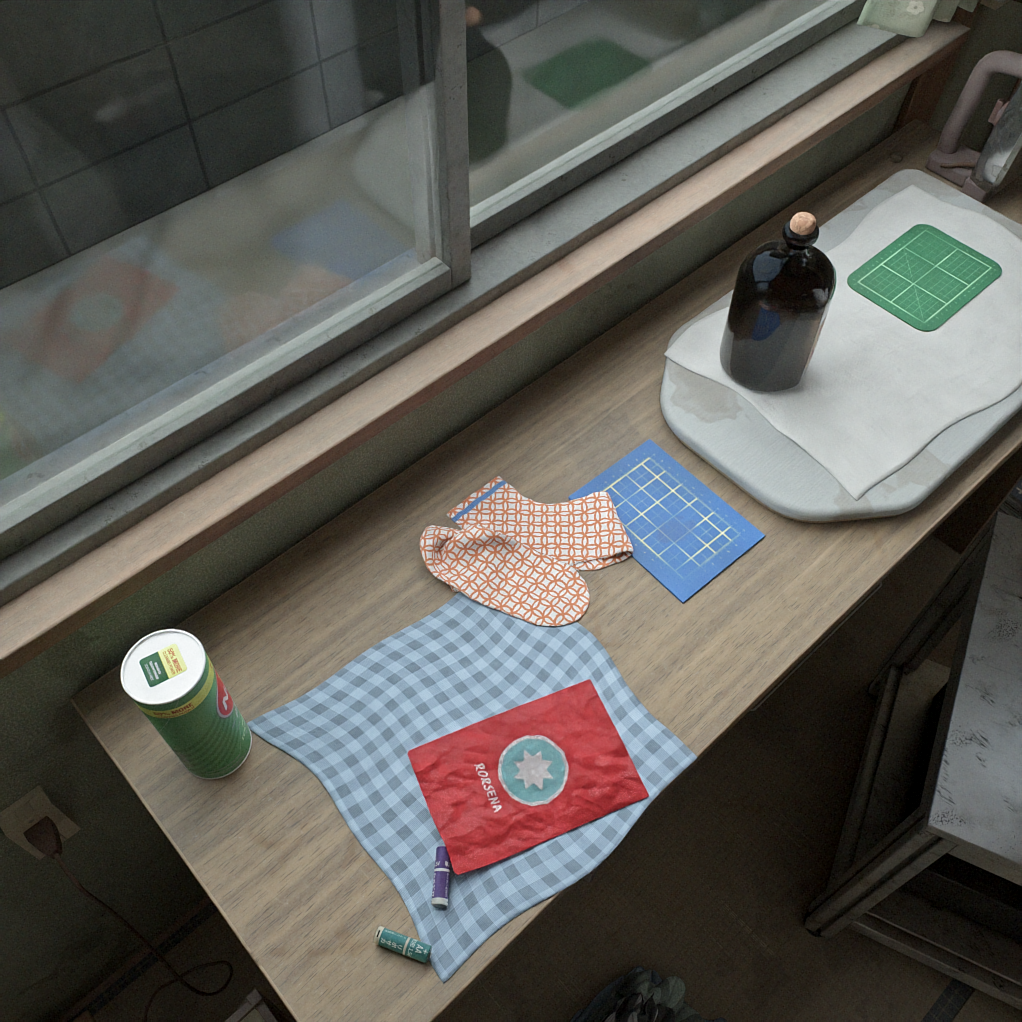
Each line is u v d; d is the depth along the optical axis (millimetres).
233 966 1511
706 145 1195
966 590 1452
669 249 1280
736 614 1031
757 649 1008
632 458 1144
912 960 1533
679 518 1096
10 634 826
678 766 935
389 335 1005
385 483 1122
